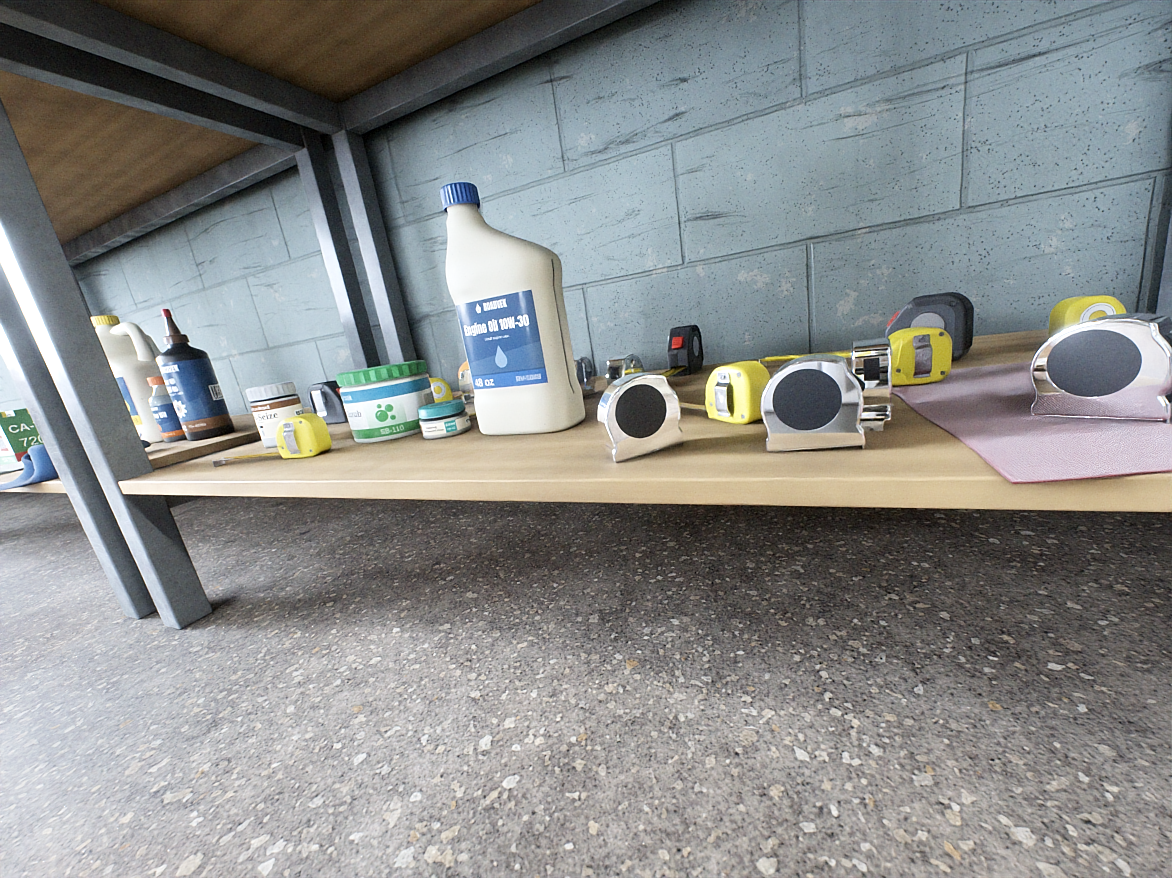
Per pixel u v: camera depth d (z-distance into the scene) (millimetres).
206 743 433
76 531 1243
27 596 850
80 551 1066
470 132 897
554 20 721
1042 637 403
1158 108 554
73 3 571
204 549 951
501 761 368
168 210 1205
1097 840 259
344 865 309
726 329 822
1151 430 245
